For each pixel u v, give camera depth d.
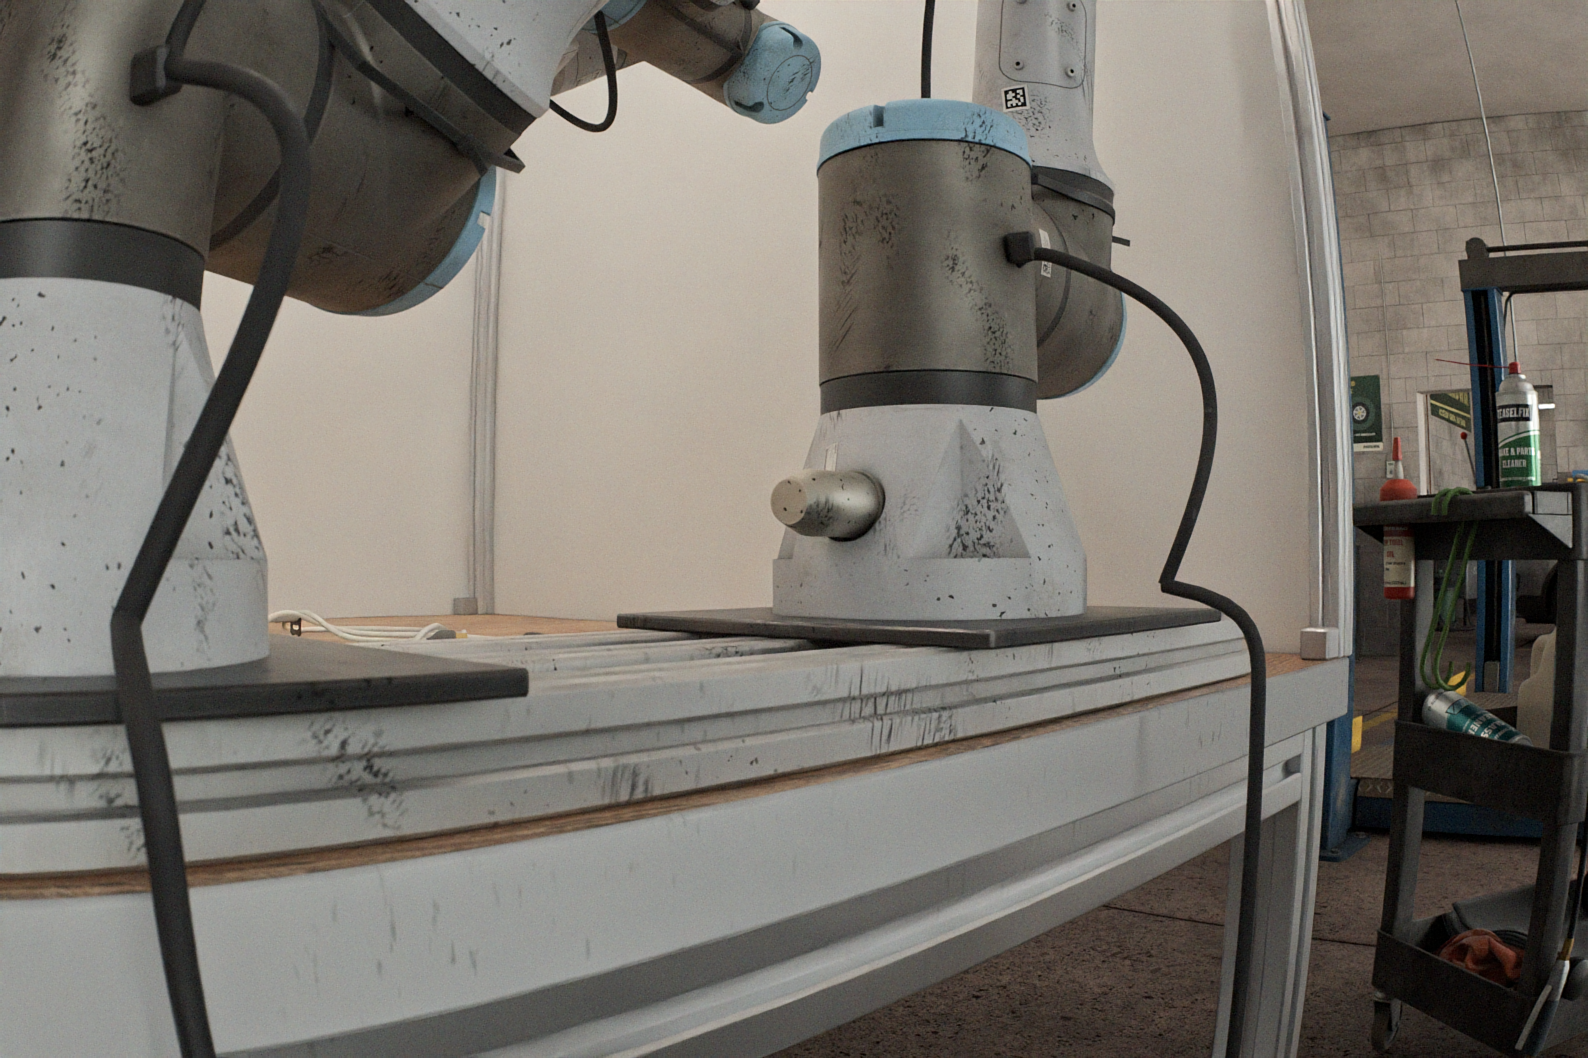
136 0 0.206
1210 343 0.715
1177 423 0.731
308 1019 0.199
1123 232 0.755
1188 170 0.722
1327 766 2.932
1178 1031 1.835
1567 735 1.238
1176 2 0.720
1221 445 0.711
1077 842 0.428
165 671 0.208
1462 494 1.472
